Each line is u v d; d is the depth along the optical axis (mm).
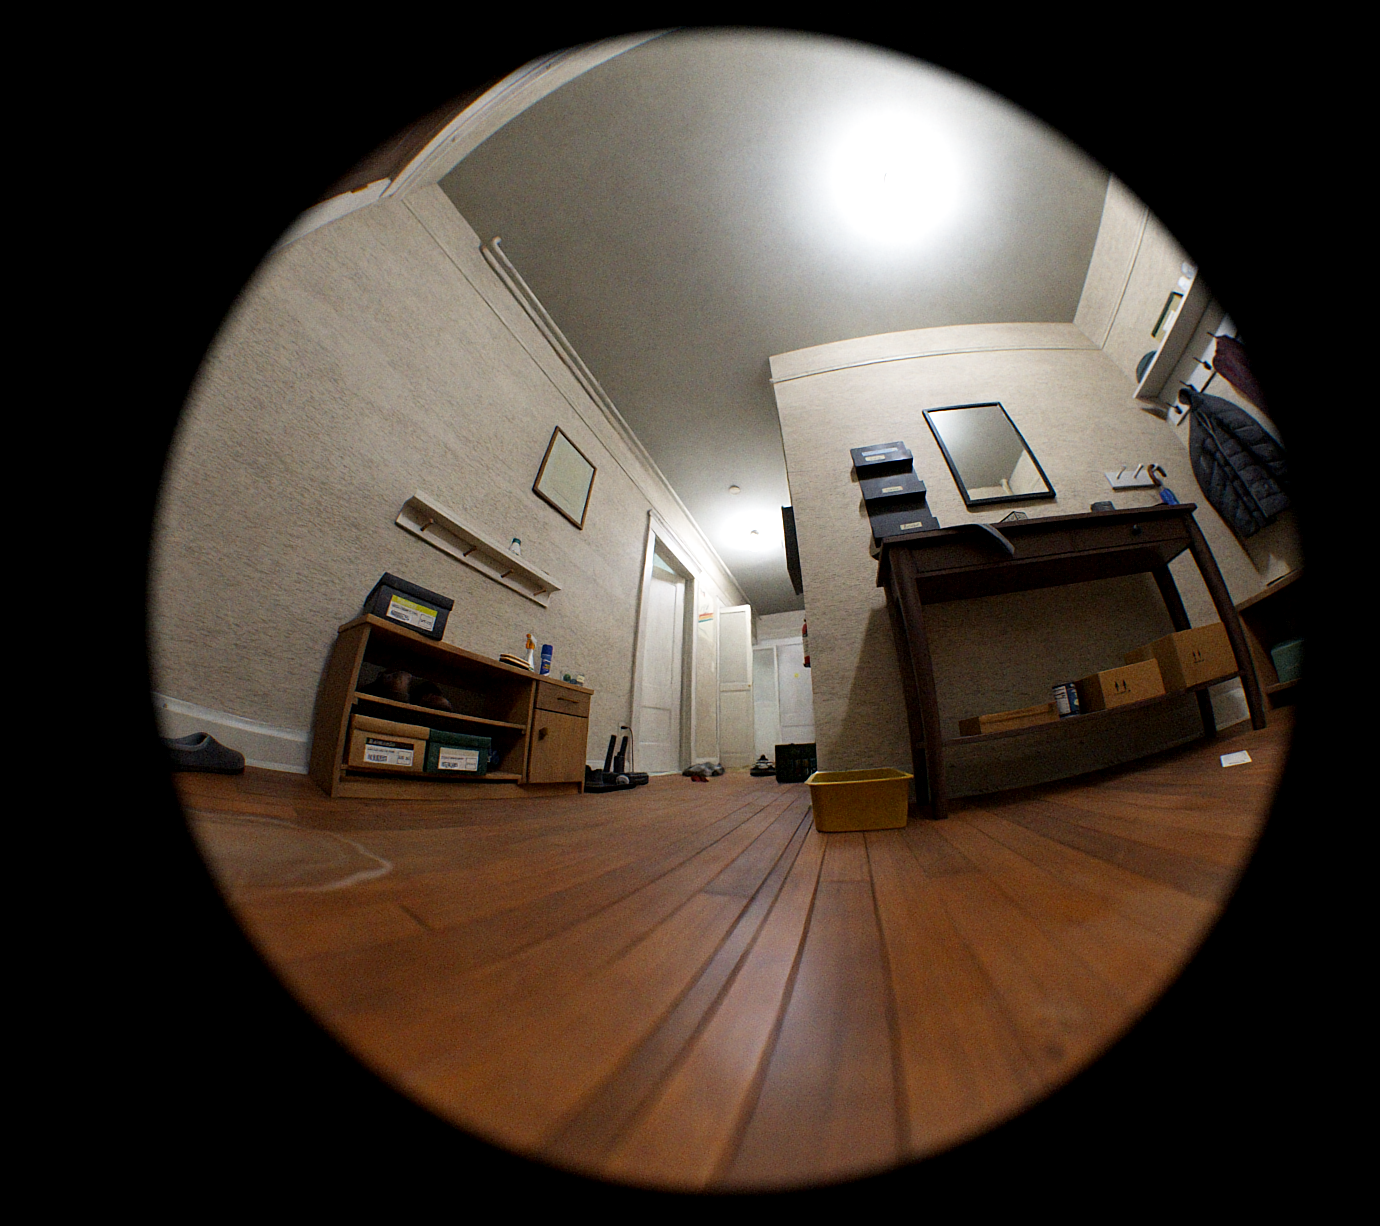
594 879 436
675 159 977
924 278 1485
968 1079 76
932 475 1403
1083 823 404
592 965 221
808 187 1104
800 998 185
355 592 835
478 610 1345
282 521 593
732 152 953
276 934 94
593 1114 74
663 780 2198
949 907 290
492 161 799
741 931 304
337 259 543
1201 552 596
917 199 984
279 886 148
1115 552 751
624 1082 100
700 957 252
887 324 1823
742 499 3621
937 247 1289
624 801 1231
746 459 3088
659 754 2992
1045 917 206
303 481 649
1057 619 1014
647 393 2400
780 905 368
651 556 2966
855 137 826
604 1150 54
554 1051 114
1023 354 1478
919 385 1624
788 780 2043
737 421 2683
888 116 692
